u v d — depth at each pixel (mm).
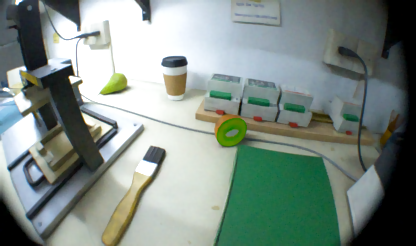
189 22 367
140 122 278
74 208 120
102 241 91
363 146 183
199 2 334
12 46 939
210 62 397
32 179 121
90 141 163
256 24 313
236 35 342
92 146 167
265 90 269
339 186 133
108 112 303
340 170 157
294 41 294
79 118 145
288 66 325
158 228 123
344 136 204
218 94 289
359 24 196
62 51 649
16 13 82
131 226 120
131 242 103
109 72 557
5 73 904
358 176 131
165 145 245
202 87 439
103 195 150
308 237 76
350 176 130
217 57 384
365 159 153
